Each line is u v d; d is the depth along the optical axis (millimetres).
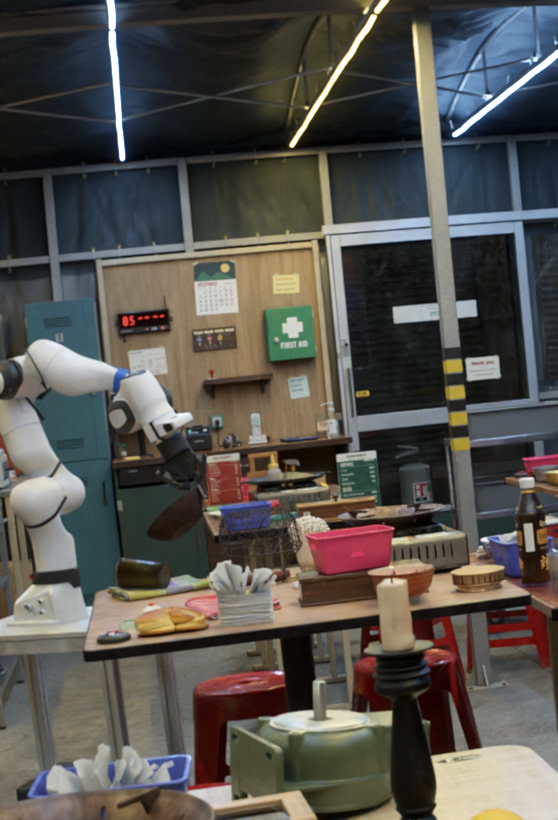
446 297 5838
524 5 5893
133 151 8680
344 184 9013
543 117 9175
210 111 8068
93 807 1425
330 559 3374
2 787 4970
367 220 9066
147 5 5446
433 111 5781
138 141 8563
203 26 5858
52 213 8519
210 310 8772
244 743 1826
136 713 5994
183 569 8306
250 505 5419
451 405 5866
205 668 6839
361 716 1862
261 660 6923
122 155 8276
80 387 3881
